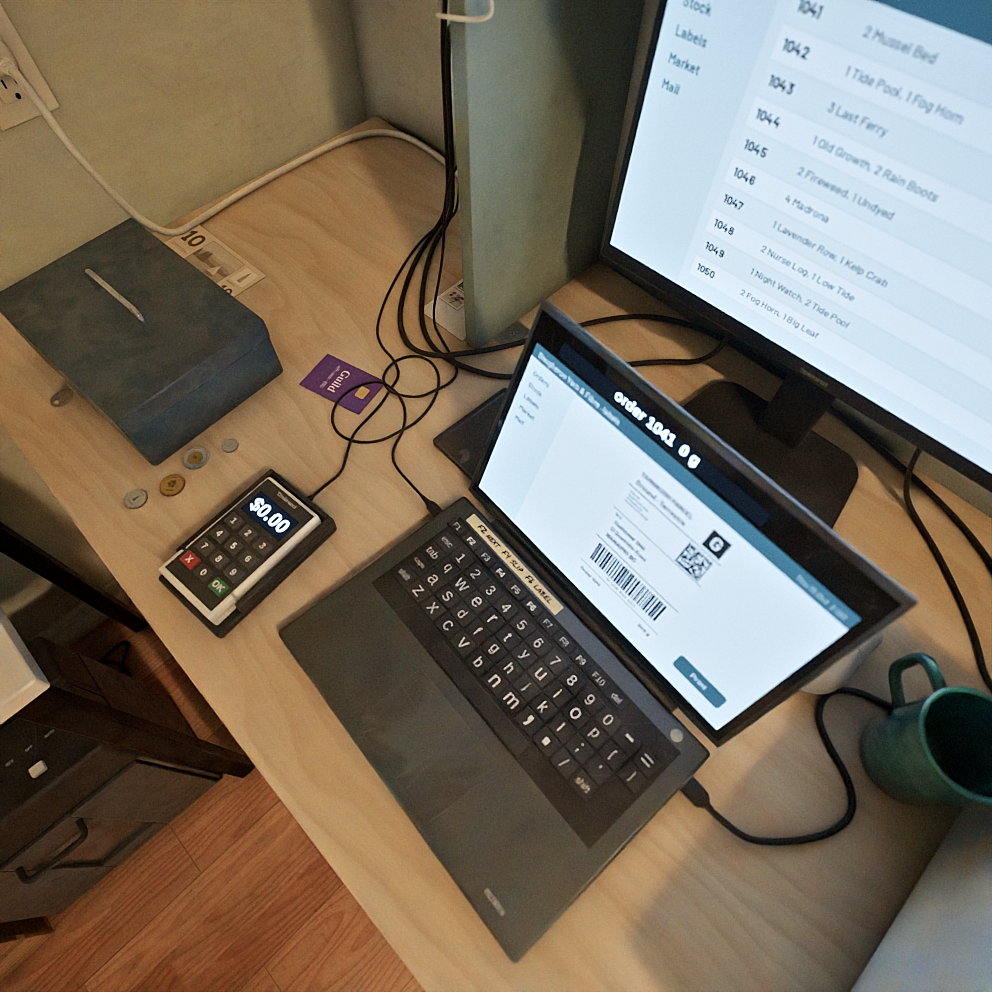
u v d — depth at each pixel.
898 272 0.466
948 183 0.411
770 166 0.483
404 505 0.654
